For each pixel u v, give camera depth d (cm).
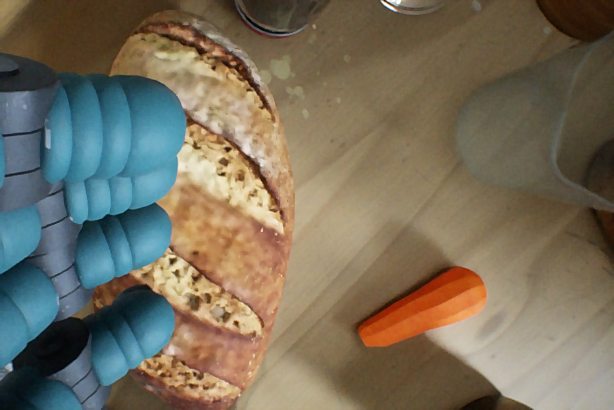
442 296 39.2
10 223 6.0
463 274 39.6
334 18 40.9
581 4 39.1
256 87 34.9
